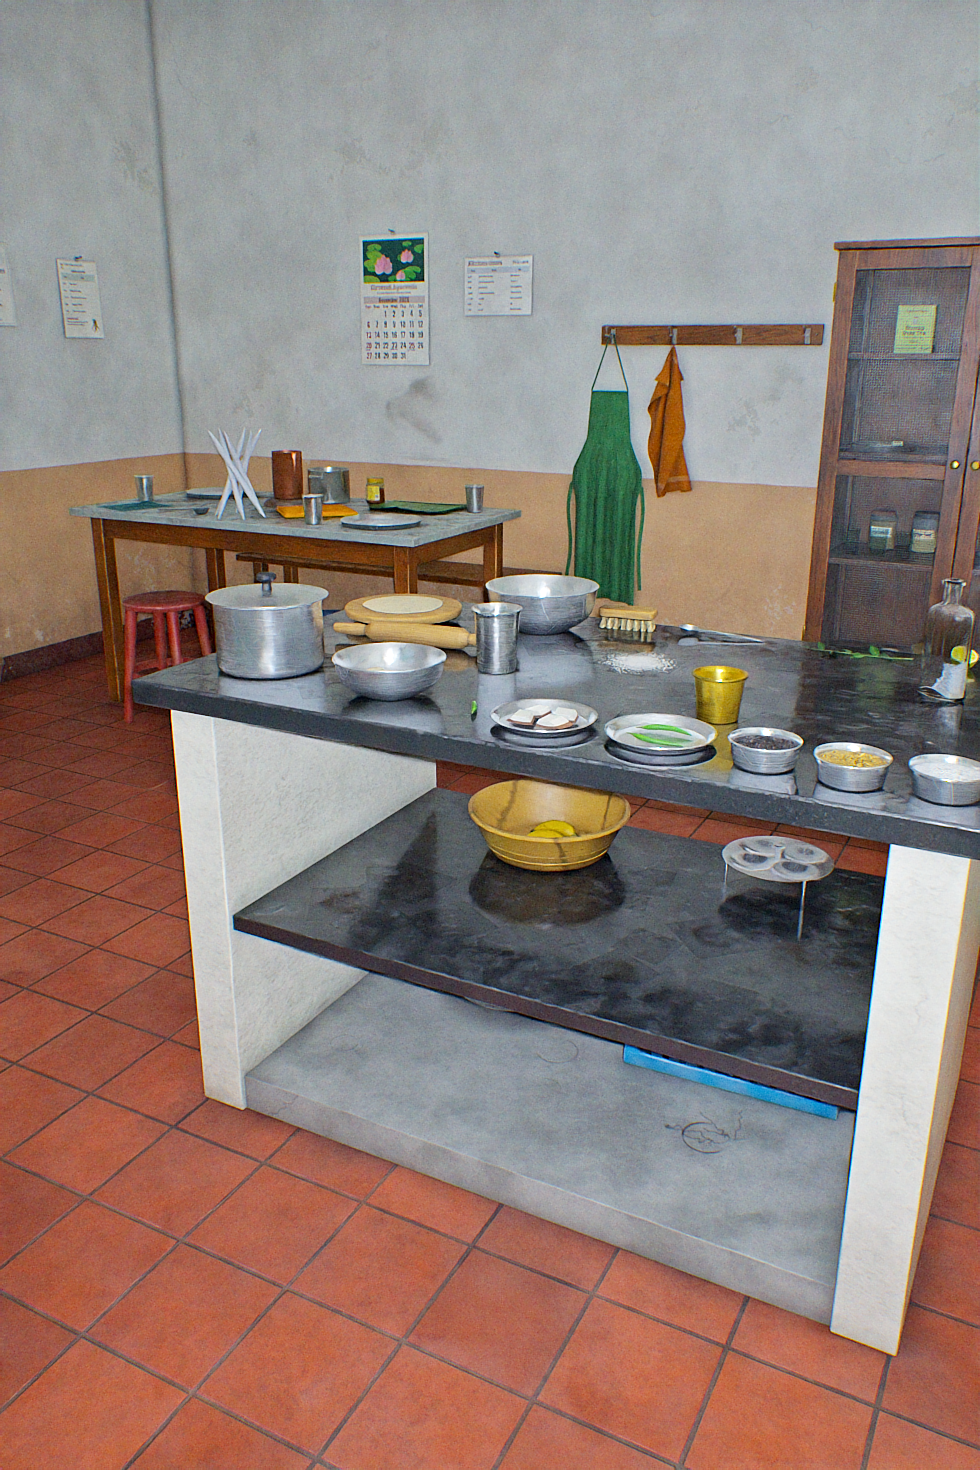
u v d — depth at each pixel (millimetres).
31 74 4383
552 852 2050
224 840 1888
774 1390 1502
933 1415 1467
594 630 2153
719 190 3976
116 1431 1441
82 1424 1451
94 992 2426
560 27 4073
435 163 4432
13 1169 1901
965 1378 1521
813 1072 1516
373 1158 1930
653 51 3951
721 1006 1668
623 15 3964
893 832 1310
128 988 2441
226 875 1907
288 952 2102
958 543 3524
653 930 1887
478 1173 1834
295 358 4978
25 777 3642
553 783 2306
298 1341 1573
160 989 2438
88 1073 2154
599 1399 1488
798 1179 1784
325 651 1995
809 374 4006
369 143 4538
